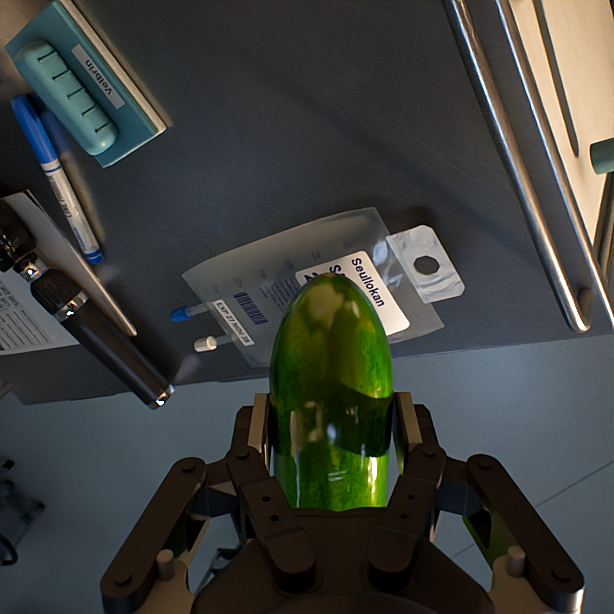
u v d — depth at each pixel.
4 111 0.495
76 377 0.689
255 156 0.434
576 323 0.373
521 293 0.422
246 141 0.430
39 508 3.360
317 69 0.381
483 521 0.242
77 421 2.745
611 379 1.611
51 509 3.389
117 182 0.496
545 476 1.902
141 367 0.598
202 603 0.190
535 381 1.702
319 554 0.204
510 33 0.333
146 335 0.601
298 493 0.274
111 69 0.426
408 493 0.219
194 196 0.476
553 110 0.410
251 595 0.192
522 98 0.349
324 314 0.250
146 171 0.479
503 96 0.352
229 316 0.486
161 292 0.556
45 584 4.093
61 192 0.508
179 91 0.426
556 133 0.408
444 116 0.370
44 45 0.419
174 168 0.467
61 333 0.645
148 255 0.533
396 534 0.200
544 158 0.364
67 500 3.255
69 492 3.192
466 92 0.358
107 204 0.515
